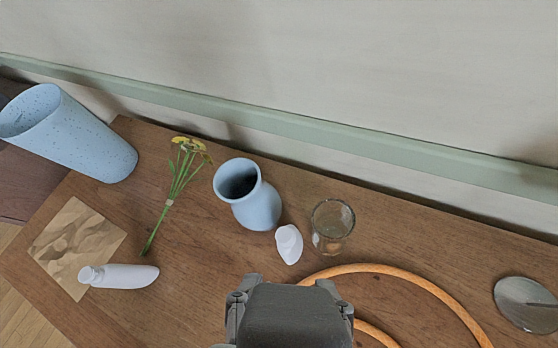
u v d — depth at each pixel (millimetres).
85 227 520
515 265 333
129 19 332
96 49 449
